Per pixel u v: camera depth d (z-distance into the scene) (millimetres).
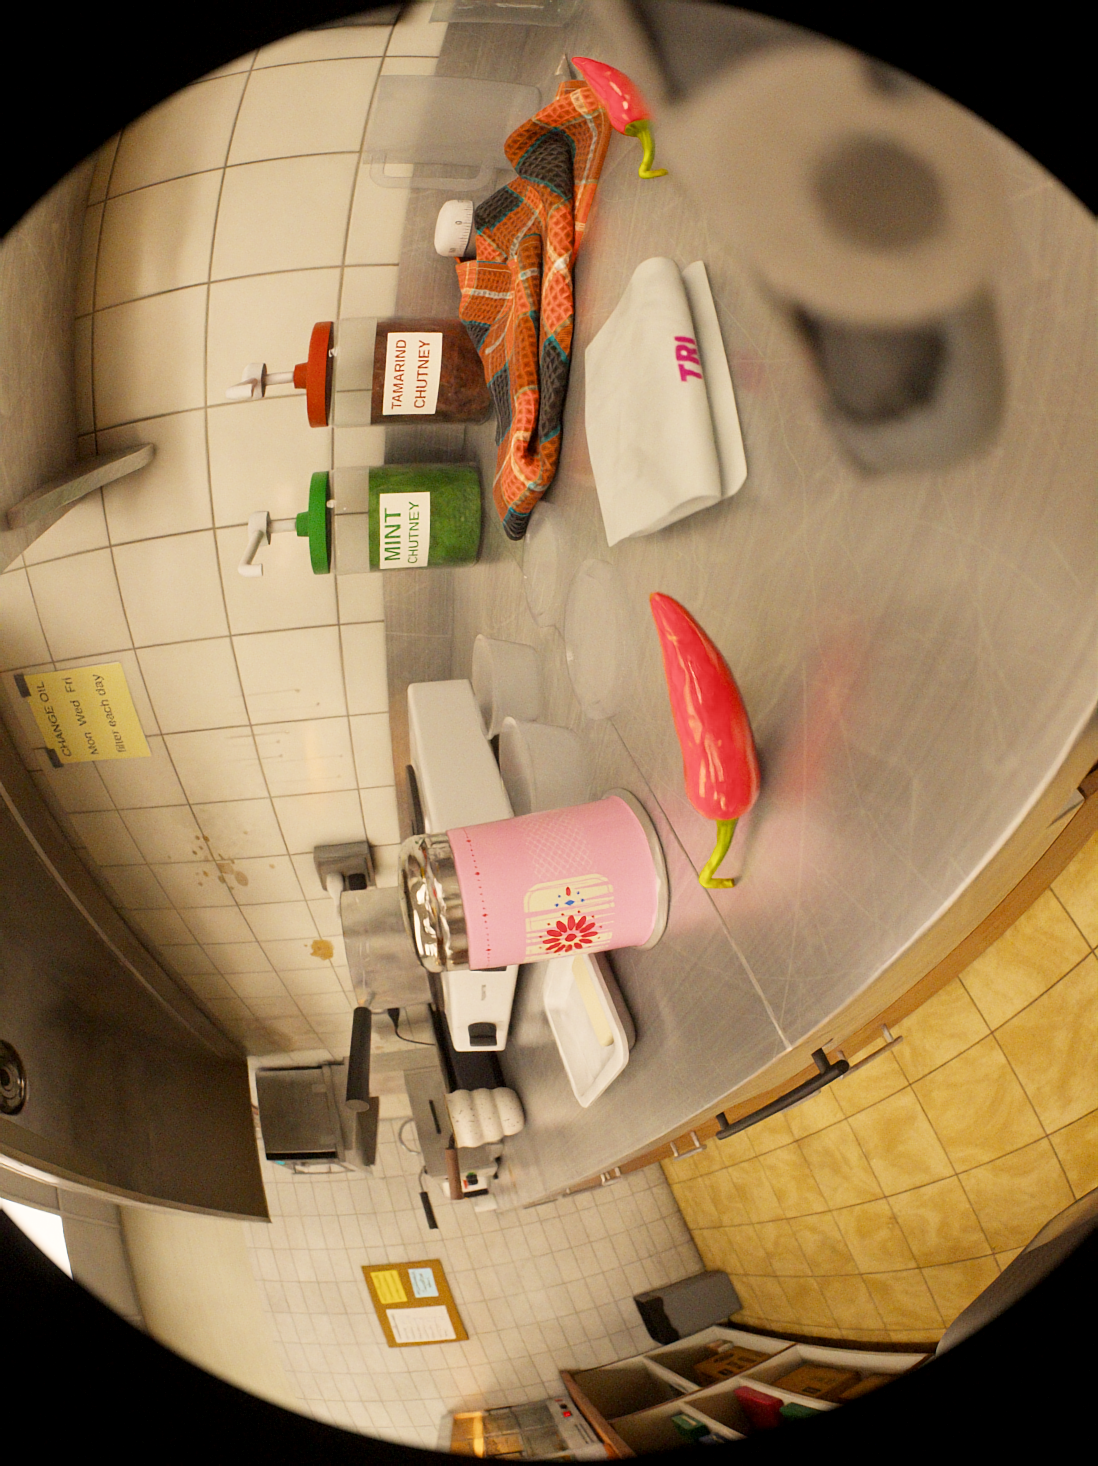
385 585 674
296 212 350
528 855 229
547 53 211
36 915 782
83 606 532
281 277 397
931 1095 881
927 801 108
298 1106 1479
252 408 484
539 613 371
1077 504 62
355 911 609
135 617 575
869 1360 583
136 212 262
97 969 947
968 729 96
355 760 841
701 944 209
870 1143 1032
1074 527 64
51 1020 861
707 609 189
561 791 361
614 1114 317
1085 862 617
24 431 291
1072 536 65
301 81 222
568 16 158
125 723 655
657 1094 253
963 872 97
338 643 709
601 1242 1921
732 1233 1608
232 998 1197
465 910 215
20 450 293
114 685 614
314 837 917
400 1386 1052
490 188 391
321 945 1131
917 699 109
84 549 491
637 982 270
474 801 454
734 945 187
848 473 118
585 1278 1743
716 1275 1595
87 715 620
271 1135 1362
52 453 356
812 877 147
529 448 325
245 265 371
